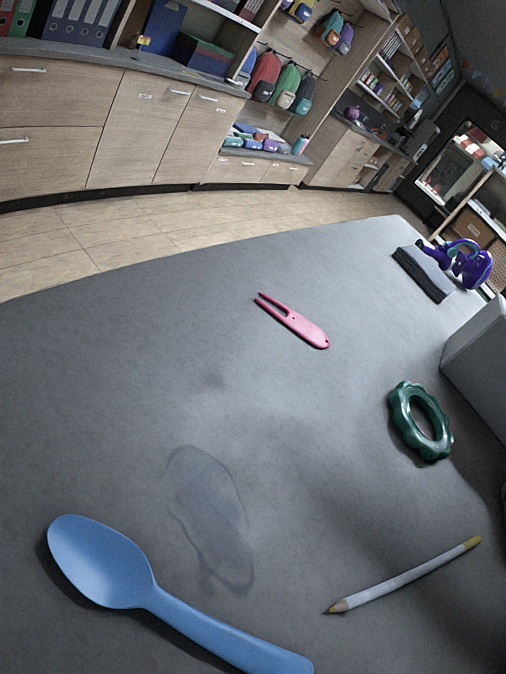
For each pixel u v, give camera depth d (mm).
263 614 156
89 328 218
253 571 171
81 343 208
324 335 340
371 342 388
